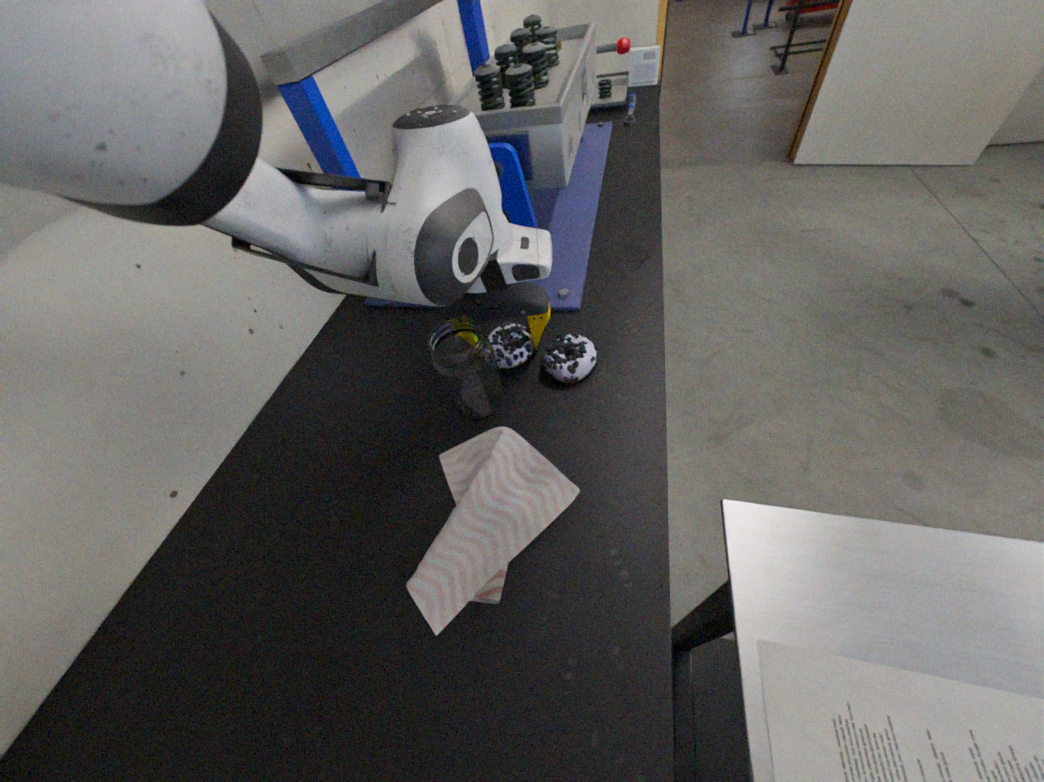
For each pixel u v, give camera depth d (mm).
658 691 327
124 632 427
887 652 320
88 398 418
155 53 126
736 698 820
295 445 556
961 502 1176
